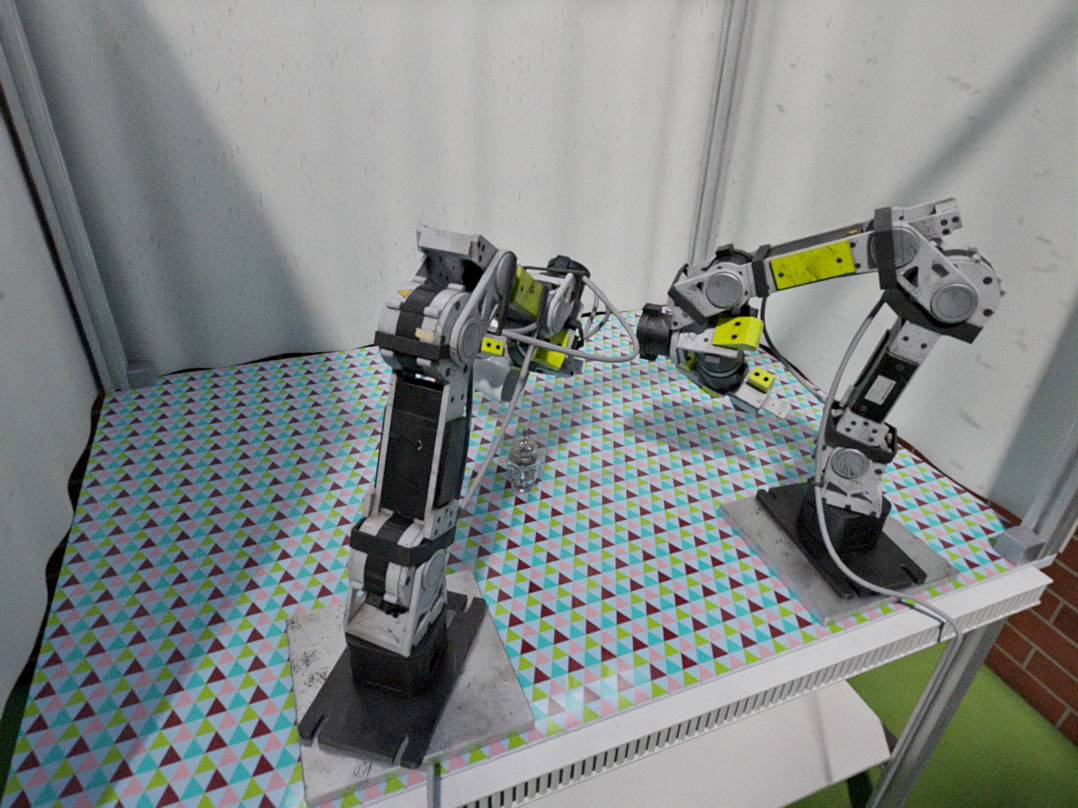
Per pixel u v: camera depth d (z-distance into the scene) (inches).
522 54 49.66
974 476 42.17
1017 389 38.87
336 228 50.48
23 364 36.39
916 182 42.43
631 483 41.88
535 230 56.64
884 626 33.23
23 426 33.20
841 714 52.16
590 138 55.18
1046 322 36.82
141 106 42.57
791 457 44.84
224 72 43.77
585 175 56.60
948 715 45.28
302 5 43.09
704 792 46.71
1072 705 60.18
